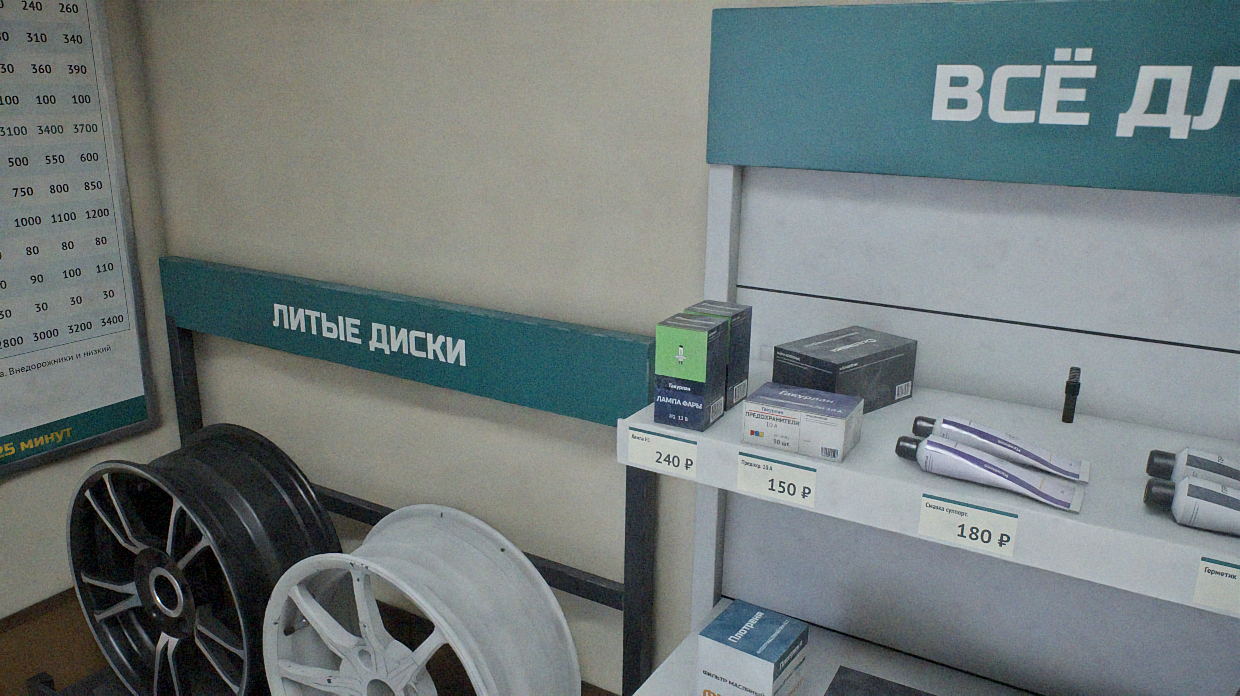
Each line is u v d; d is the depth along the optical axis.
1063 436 0.847
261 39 1.429
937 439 0.756
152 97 1.598
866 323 0.997
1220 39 0.755
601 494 1.289
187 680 1.444
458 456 1.415
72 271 1.526
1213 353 0.838
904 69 0.886
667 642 1.288
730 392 0.901
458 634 1.107
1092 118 0.815
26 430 1.502
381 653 1.182
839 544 1.074
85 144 1.513
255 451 1.458
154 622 1.455
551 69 1.174
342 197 1.417
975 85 0.857
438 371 1.322
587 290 1.223
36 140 1.448
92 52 1.501
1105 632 0.942
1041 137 0.839
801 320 1.035
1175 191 0.796
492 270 1.298
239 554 1.318
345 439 1.542
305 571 1.201
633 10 1.097
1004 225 0.904
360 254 1.425
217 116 1.523
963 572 1.005
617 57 1.122
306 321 1.443
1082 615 0.950
